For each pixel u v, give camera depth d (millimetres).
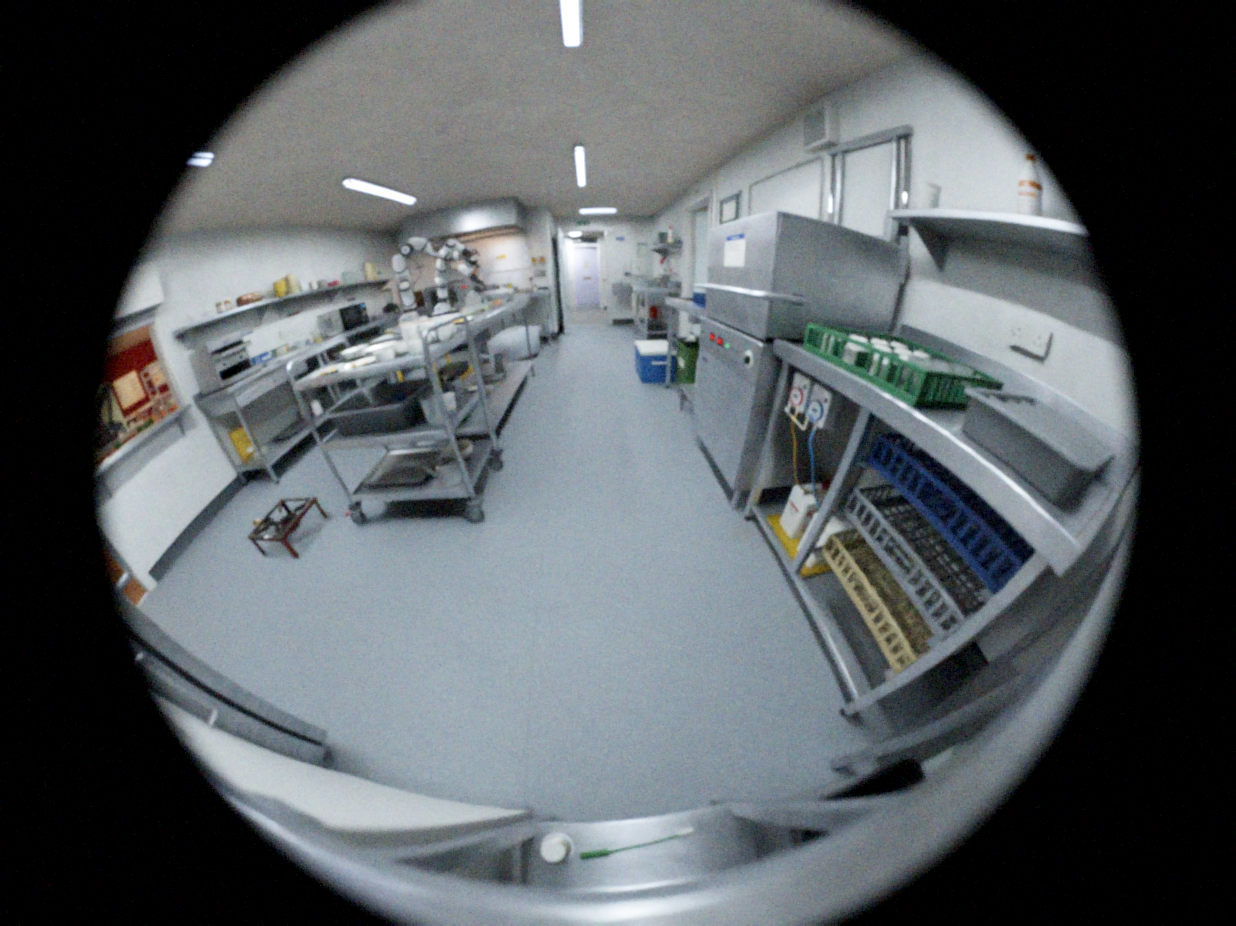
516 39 606
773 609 1066
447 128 1281
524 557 1327
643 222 5380
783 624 1006
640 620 1070
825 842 76
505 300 2582
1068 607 299
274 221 1561
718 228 1247
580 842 364
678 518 1522
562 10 434
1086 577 275
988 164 347
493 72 824
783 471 1411
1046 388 431
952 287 717
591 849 351
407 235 3372
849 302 979
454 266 4448
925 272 818
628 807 548
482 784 575
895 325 1055
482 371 3117
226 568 1030
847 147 894
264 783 102
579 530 1469
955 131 384
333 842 60
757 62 730
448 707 764
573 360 4011
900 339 936
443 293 2860
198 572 938
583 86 1074
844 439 1339
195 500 1213
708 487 1721
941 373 512
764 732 695
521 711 783
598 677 891
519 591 1177
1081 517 205
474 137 1529
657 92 1145
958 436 450
